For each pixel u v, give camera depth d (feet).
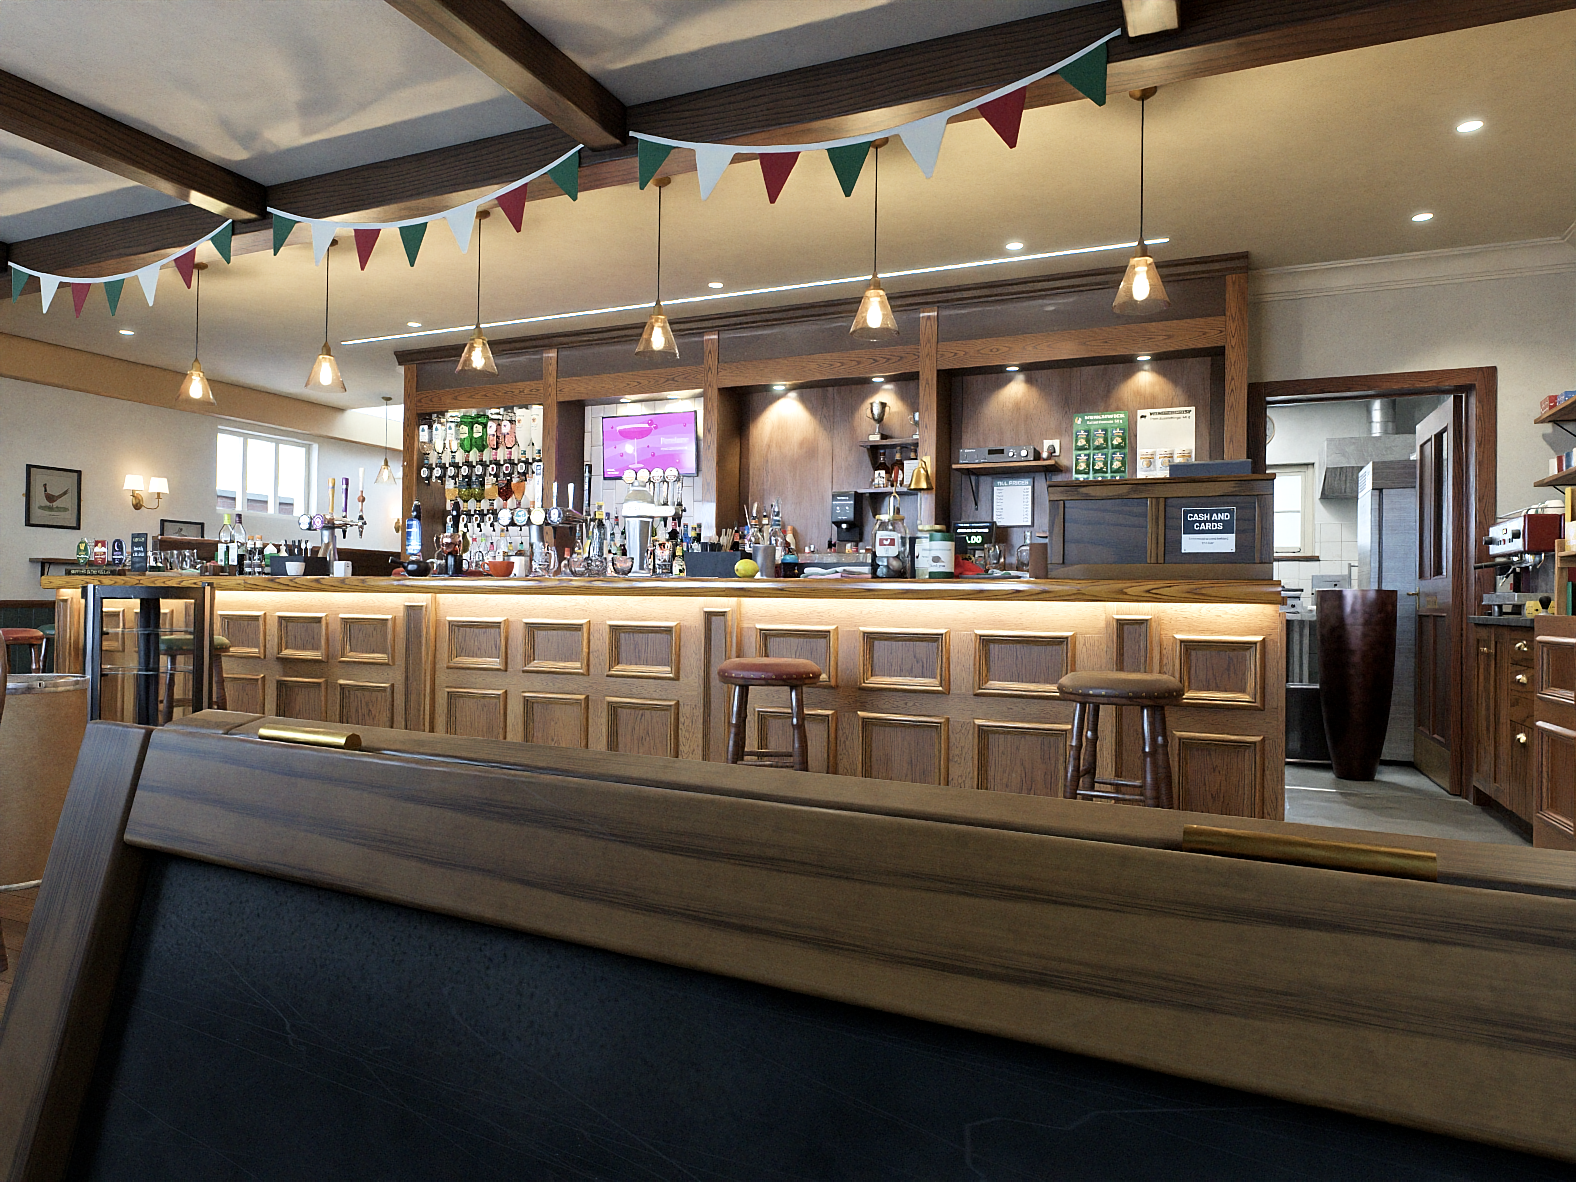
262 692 15.221
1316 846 0.710
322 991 1.066
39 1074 1.172
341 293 18.654
